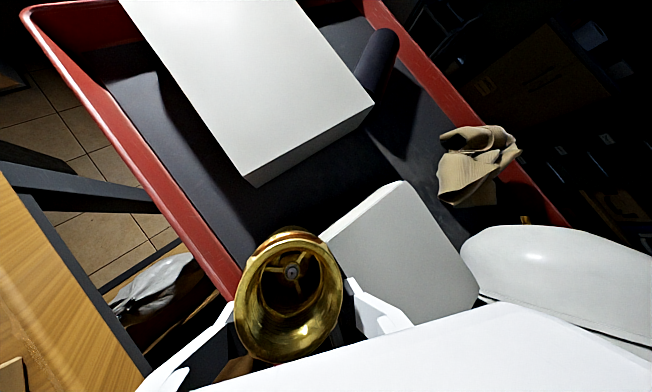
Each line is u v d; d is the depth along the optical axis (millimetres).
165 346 520
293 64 155
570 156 932
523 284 127
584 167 917
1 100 713
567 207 1286
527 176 252
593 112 936
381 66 208
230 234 146
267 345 58
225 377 537
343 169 197
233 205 153
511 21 1107
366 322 72
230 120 124
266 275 113
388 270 121
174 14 134
